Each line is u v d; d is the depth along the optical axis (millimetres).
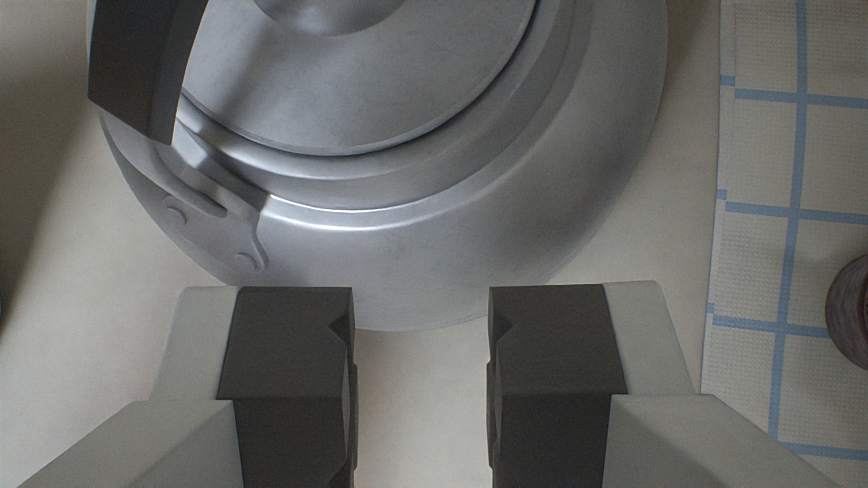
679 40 335
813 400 323
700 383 328
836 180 327
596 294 98
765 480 78
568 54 236
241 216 231
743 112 330
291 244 242
